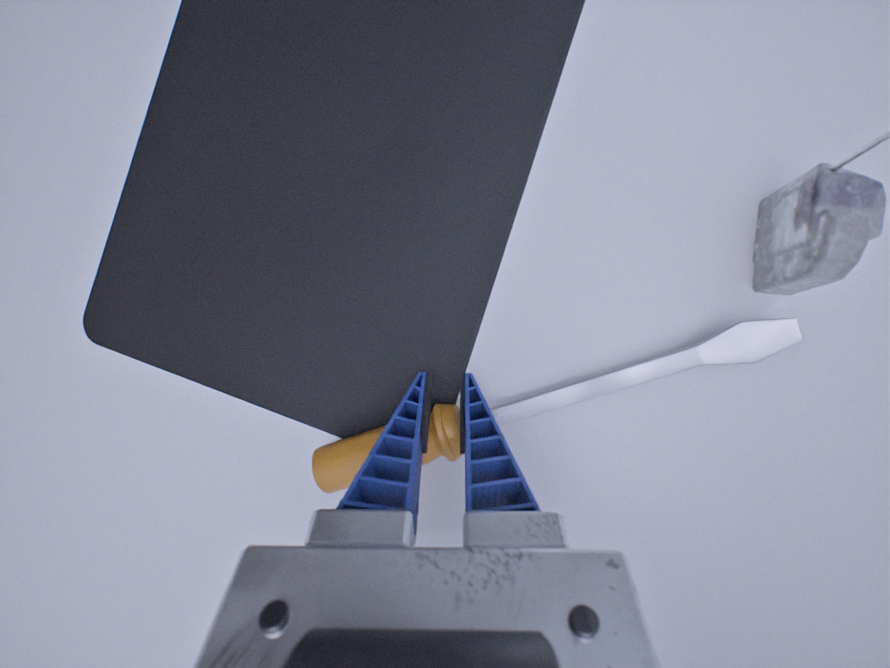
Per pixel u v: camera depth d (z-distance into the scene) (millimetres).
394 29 216
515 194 203
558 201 202
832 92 185
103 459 237
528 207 204
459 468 204
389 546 103
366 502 143
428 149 211
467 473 138
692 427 188
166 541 228
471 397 177
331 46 222
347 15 221
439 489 205
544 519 120
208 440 227
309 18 224
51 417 244
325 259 217
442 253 207
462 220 206
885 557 174
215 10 234
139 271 235
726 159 191
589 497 194
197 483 227
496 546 114
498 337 204
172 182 234
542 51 203
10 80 259
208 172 230
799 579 179
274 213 223
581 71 203
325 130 220
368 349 211
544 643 75
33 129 255
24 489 245
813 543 179
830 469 179
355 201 216
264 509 220
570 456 196
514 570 97
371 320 212
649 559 189
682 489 188
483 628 88
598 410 195
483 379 204
